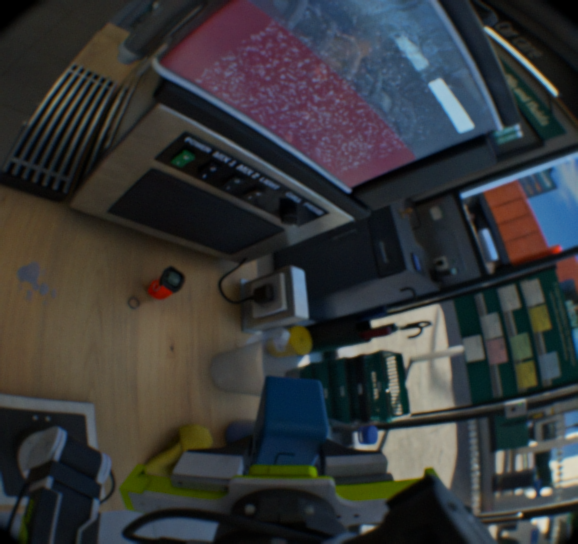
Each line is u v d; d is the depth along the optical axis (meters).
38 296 0.437
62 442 0.261
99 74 0.629
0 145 1.109
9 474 0.277
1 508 0.252
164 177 0.449
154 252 0.641
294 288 0.706
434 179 0.501
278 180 0.491
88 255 0.528
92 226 0.549
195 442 0.507
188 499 0.155
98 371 0.477
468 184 2.124
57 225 0.493
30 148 0.467
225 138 0.400
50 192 0.466
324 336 2.089
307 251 2.159
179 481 0.166
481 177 2.069
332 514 0.144
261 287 0.710
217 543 0.115
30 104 1.257
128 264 0.588
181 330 0.632
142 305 0.585
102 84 0.586
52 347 0.431
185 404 0.578
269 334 2.155
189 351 0.629
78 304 0.489
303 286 0.732
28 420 0.337
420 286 1.979
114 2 1.880
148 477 0.173
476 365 1.748
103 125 0.517
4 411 0.314
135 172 0.436
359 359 1.814
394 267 1.755
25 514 0.177
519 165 1.894
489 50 0.263
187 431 0.522
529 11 1.780
